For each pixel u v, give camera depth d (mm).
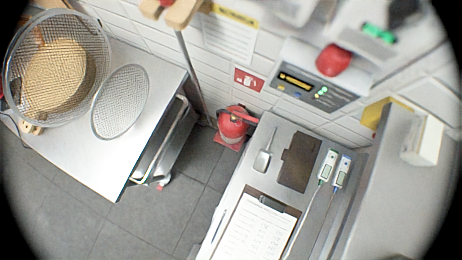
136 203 1560
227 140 1132
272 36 455
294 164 712
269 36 459
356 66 406
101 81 780
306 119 808
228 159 1644
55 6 736
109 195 741
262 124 787
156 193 1580
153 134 816
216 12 457
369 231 339
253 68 627
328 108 513
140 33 754
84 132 789
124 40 900
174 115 1200
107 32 896
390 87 395
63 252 1455
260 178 745
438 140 325
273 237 699
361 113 574
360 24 230
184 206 1564
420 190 355
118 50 867
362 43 254
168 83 837
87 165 762
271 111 904
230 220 710
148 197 1572
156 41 761
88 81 799
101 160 767
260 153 762
